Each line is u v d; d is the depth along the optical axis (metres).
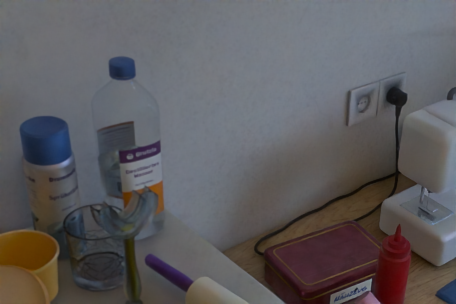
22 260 1.124
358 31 1.572
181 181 1.424
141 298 1.127
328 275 1.437
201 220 1.506
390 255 1.354
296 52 1.478
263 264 1.547
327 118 1.629
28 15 1.080
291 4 1.413
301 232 1.644
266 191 1.600
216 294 1.085
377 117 1.748
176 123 1.353
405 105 1.801
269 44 1.420
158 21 1.233
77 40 1.150
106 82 1.217
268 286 1.498
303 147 1.618
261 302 1.154
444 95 1.895
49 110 1.170
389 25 1.631
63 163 1.088
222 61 1.361
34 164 1.074
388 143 1.823
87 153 1.253
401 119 1.816
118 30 1.190
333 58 1.557
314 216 1.695
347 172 1.764
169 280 1.135
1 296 1.019
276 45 1.433
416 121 1.499
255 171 1.550
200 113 1.381
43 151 1.063
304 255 1.473
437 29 1.753
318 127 1.622
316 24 1.480
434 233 1.566
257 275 1.519
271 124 1.520
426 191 1.675
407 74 1.752
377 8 1.580
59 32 1.124
